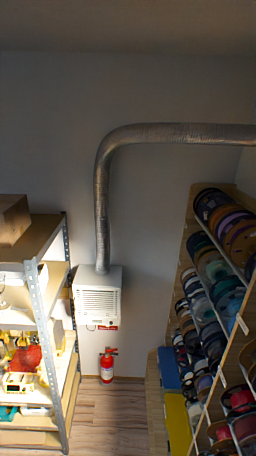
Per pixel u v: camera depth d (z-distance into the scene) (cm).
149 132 102.5
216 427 101.3
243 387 86.2
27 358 161.4
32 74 114.2
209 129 98.6
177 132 99.6
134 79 113.9
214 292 104.3
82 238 157.1
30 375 160.4
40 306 105.6
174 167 133.3
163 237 154.8
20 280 136.4
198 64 110.3
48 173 137.1
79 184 139.7
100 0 63.7
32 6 67.8
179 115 120.7
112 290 144.1
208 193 126.5
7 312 118.1
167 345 198.1
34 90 117.4
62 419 155.0
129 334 200.1
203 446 114.1
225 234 95.6
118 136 109.9
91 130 125.4
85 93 117.4
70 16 73.6
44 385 152.4
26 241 112.3
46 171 136.6
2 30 86.0
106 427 194.4
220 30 81.1
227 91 115.0
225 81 113.1
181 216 147.3
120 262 165.2
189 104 118.2
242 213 96.7
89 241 158.0
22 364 157.3
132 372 225.6
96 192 128.5
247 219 87.9
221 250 102.4
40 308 105.8
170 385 166.2
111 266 164.6
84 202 145.0
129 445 183.9
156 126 101.0
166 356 187.2
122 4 65.5
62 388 153.1
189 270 157.3
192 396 134.7
